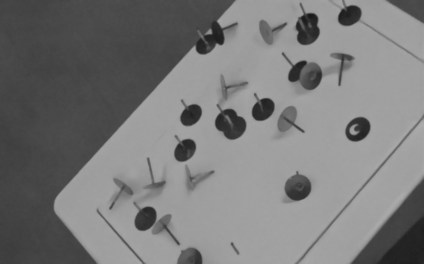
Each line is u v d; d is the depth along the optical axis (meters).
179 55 1.440
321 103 0.756
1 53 1.490
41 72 1.469
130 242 0.765
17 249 1.388
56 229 1.387
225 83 0.808
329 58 0.775
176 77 0.836
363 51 0.765
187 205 0.760
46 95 1.456
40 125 1.442
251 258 0.711
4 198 1.415
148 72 1.439
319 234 0.698
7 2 1.517
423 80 0.727
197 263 0.723
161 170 0.789
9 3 1.515
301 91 0.770
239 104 0.790
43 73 1.468
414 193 0.700
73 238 1.379
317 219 0.705
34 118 1.447
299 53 0.791
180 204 0.764
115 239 0.775
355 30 0.779
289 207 0.720
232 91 0.800
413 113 0.716
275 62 0.797
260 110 0.776
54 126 1.438
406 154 0.703
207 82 0.818
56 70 1.466
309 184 0.713
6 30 1.501
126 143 0.822
